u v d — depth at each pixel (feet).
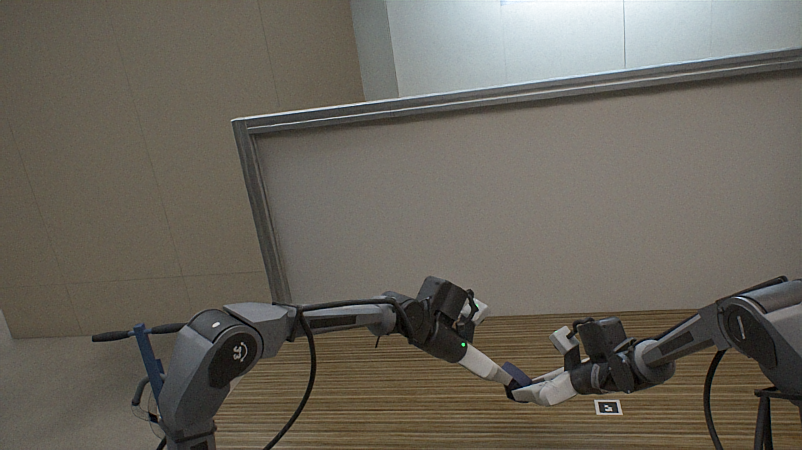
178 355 2.106
